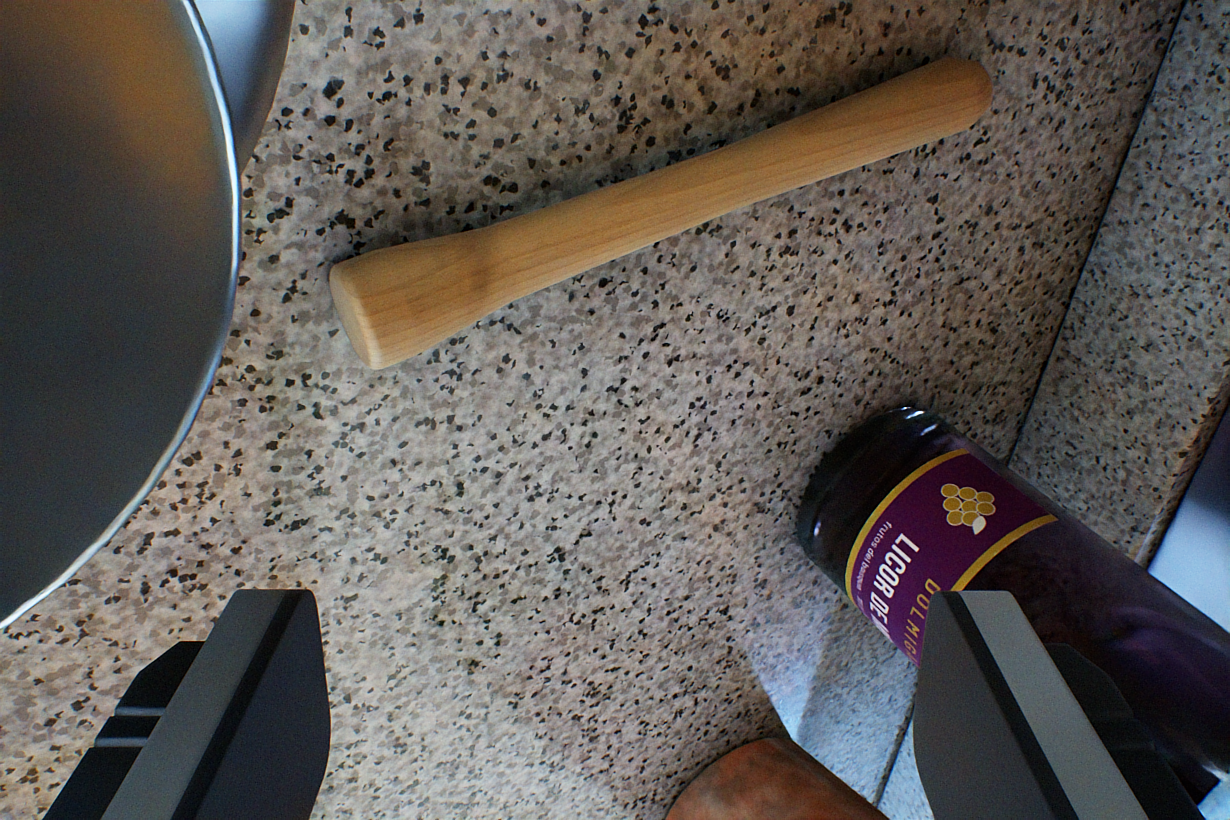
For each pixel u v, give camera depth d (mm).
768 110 323
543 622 396
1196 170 396
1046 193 409
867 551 401
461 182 286
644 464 378
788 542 445
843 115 317
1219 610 433
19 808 322
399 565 346
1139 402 433
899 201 372
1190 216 401
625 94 296
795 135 311
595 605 405
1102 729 95
